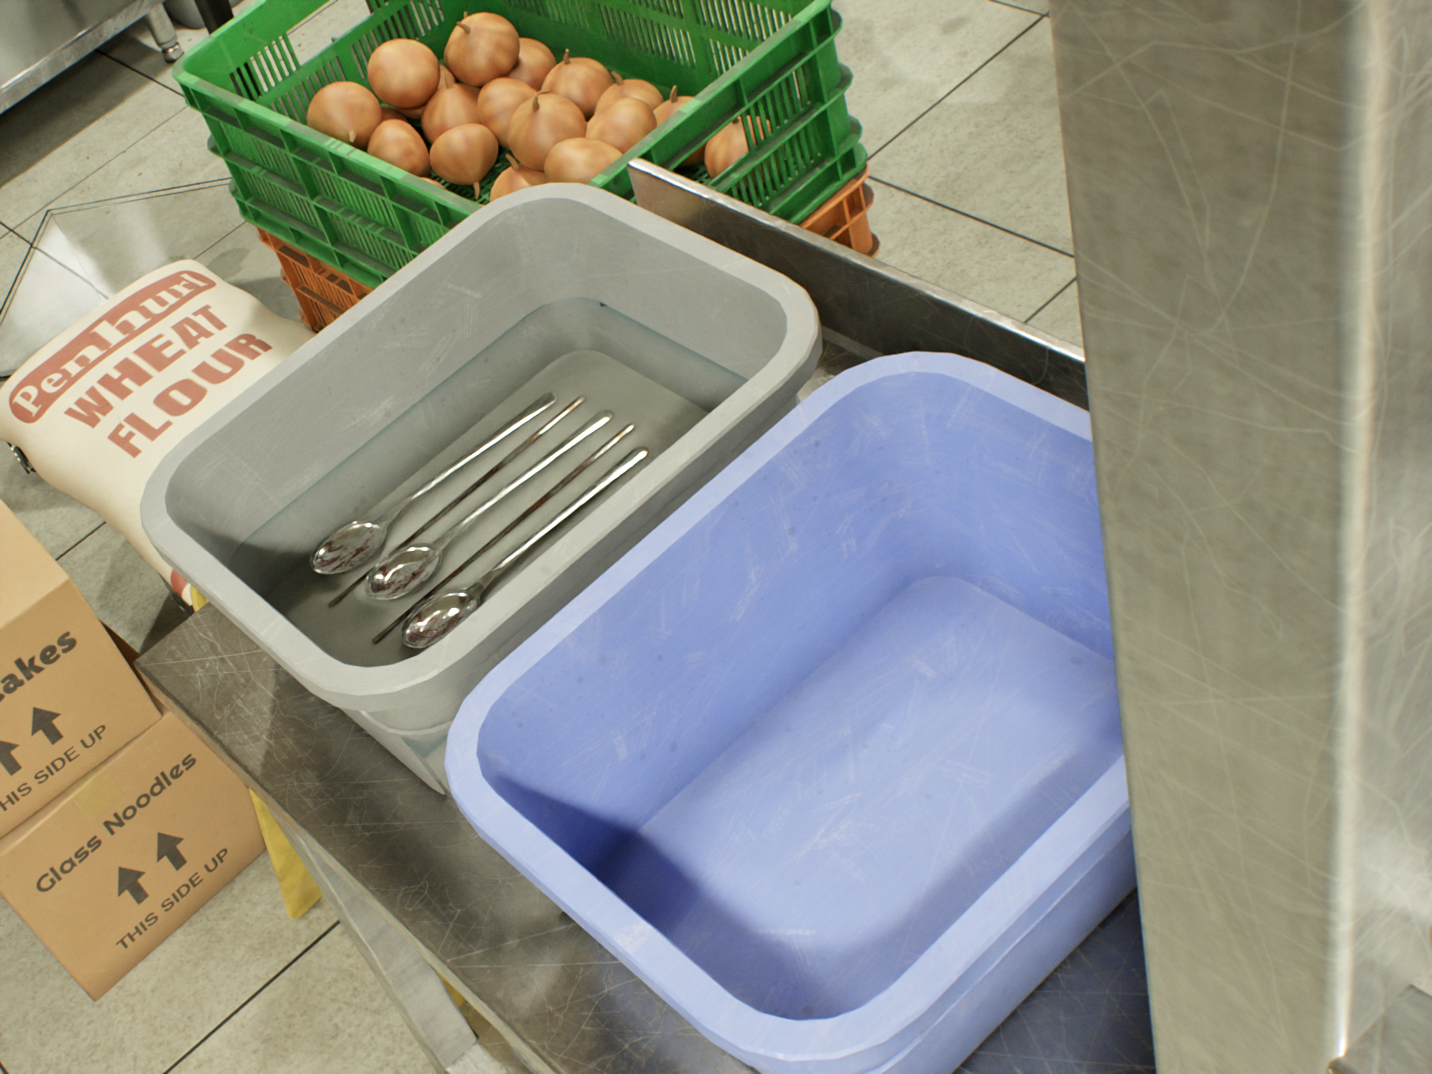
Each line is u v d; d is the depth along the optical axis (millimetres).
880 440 1072
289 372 1223
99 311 2137
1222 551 247
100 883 1997
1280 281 207
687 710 1065
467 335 1289
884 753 1059
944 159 2587
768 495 1042
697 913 1027
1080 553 1023
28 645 1816
